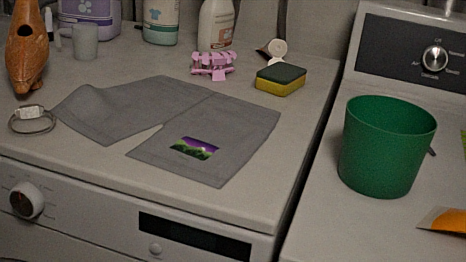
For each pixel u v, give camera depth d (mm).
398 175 596
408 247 535
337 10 1172
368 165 599
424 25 939
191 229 594
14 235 721
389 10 956
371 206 602
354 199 613
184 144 687
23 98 775
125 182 601
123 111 764
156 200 596
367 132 582
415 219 585
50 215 668
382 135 572
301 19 1208
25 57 742
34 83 804
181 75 930
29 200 638
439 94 958
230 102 835
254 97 871
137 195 603
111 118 739
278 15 1222
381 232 556
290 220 722
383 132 569
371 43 974
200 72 934
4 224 718
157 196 593
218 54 929
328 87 953
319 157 701
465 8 1009
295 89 915
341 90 946
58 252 702
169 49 1061
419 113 648
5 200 687
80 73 892
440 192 646
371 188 612
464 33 920
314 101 883
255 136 734
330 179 650
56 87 826
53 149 646
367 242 538
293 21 1217
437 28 933
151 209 602
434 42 939
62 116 725
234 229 577
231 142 709
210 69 939
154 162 640
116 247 651
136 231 626
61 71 892
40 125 701
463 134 821
